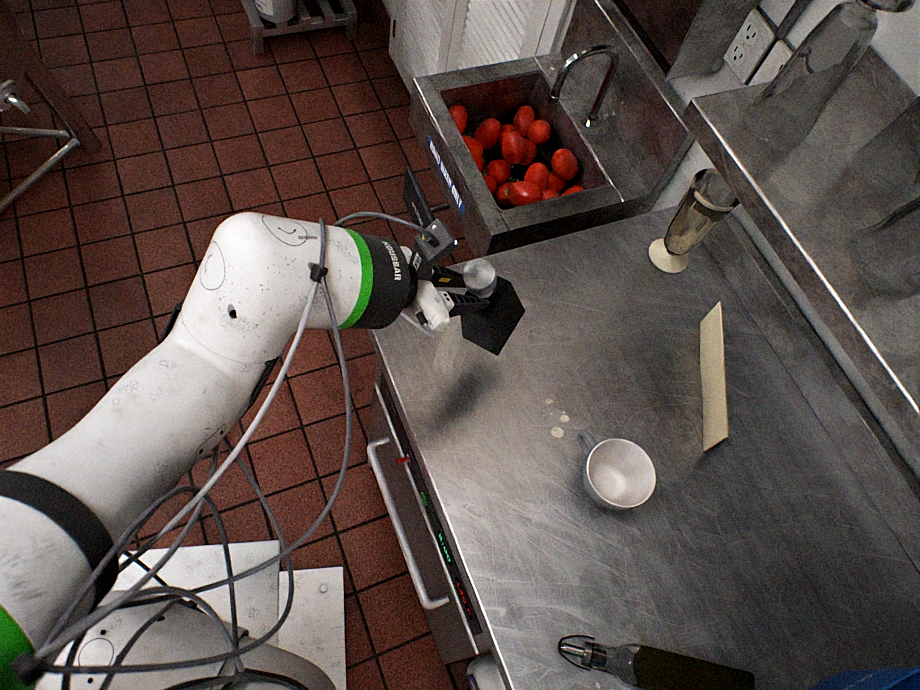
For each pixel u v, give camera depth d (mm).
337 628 1671
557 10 1495
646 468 958
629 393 1079
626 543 966
